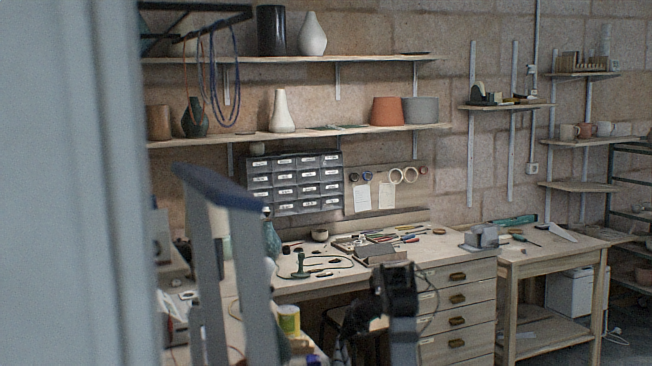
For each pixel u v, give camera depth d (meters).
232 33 1.578
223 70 2.803
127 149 0.713
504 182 3.656
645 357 3.561
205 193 0.958
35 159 0.673
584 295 3.622
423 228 3.267
